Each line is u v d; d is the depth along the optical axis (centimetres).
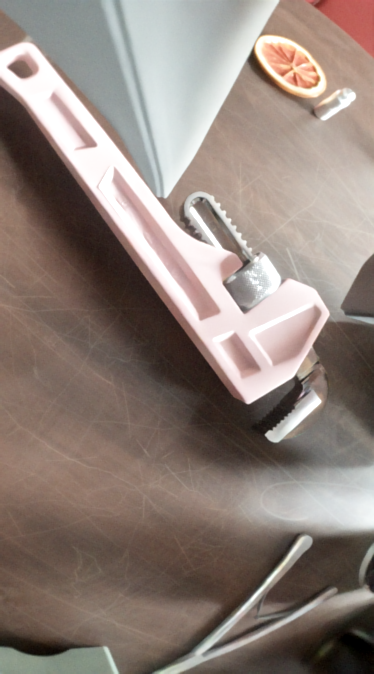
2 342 16.8
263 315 19.3
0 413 16.6
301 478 22.6
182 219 19.0
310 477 22.8
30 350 17.3
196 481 20.1
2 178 16.9
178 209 20.4
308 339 20.1
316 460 23.0
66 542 17.3
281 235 22.7
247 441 21.3
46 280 17.7
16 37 16.7
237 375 19.0
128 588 18.3
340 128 25.4
